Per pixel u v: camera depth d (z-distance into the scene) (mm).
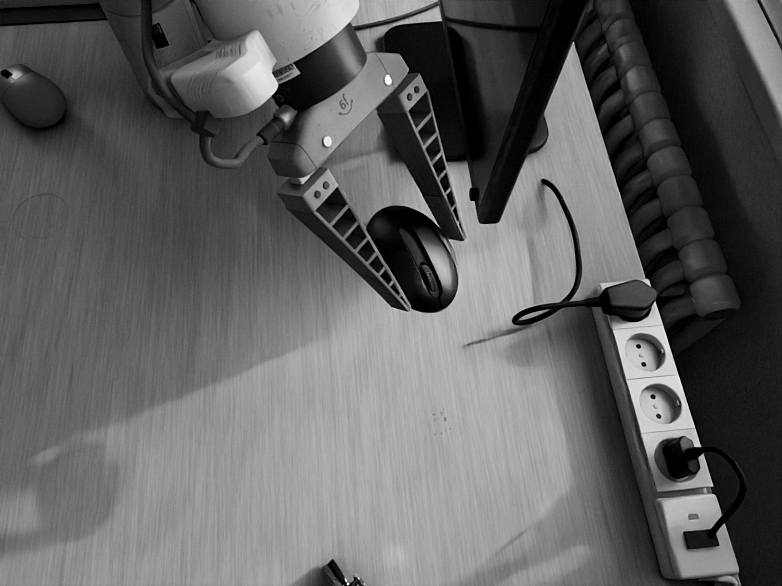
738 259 791
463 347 646
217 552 561
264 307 664
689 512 541
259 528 570
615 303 599
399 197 725
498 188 525
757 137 736
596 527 572
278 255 692
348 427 610
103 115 774
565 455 600
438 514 576
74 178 734
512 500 582
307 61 311
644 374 594
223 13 291
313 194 341
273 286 675
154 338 649
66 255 690
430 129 403
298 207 349
